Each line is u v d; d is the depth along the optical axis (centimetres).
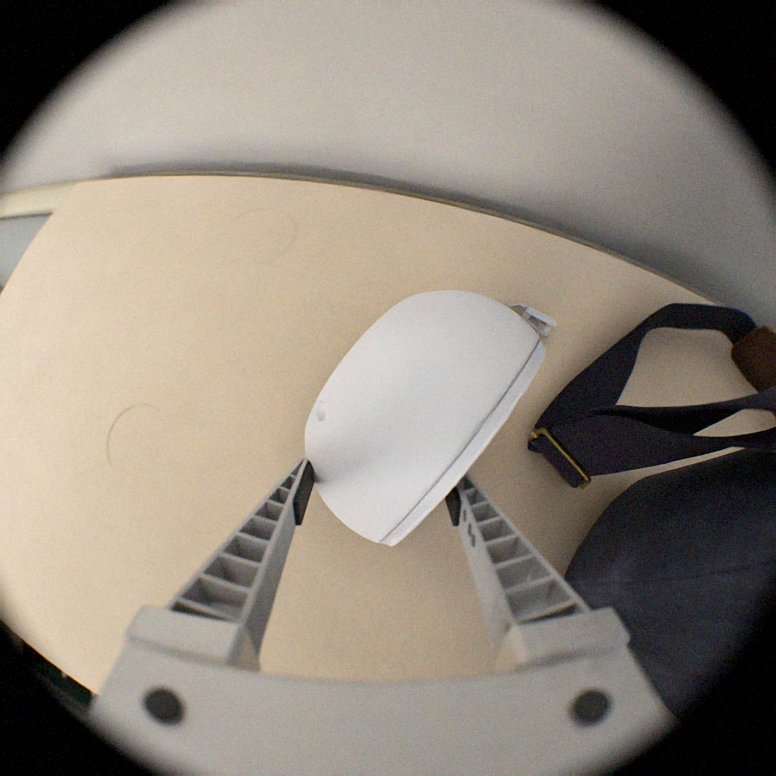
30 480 20.3
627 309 27.6
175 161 33.8
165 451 22.0
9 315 25.0
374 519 12.9
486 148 27.6
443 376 11.7
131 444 22.0
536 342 13.6
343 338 25.2
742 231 23.6
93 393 23.0
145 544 19.9
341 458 12.7
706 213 24.3
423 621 19.5
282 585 19.8
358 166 32.6
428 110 25.4
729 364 26.7
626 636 5.5
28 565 18.0
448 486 11.8
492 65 20.1
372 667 18.3
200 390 23.5
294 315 25.7
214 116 28.0
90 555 19.1
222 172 35.0
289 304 26.0
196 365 24.1
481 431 11.5
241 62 22.3
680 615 10.7
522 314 26.6
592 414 16.9
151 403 23.0
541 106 22.2
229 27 18.8
